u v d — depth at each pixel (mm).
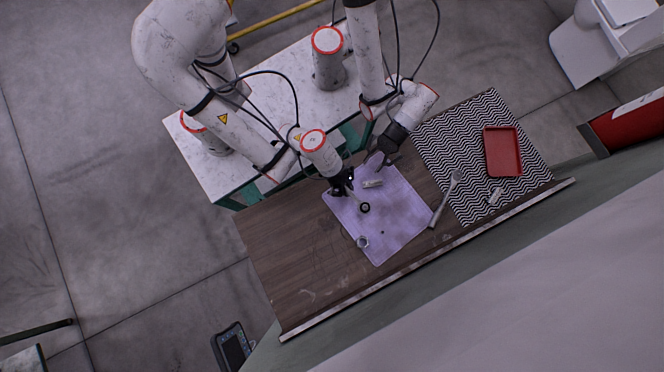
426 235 1065
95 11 2256
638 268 378
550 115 2138
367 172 1104
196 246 1924
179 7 546
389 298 823
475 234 988
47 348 1795
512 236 801
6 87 2125
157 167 2024
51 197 1974
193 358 1795
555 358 302
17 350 1791
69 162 2023
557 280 452
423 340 484
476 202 1090
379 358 501
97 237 1927
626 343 276
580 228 610
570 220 689
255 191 1778
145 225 1947
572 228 633
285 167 831
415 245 1057
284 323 1001
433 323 526
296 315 1006
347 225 1064
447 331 472
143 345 1805
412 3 2307
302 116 1171
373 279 1033
